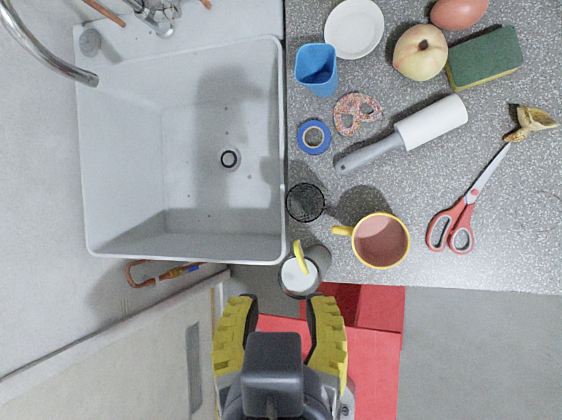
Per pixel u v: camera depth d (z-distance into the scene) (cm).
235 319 19.8
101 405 103.5
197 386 158.9
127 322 98.7
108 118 89.4
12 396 67.8
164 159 110.6
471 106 52.6
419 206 56.0
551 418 131.2
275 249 80.7
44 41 76.0
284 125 67.4
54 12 75.2
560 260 50.7
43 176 75.6
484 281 54.0
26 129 72.0
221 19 68.2
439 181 54.8
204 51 70.9
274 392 11.4
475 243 53.9
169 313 137.7
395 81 55.6
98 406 102.4
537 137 50.3
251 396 11.5
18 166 70.4
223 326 19.2
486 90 51.8
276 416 11.9
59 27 79.5
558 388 129.6
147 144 103.6
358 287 142.8
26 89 72.0
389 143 53.4
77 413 95.3
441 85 53.6
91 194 84.6
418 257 56.7
